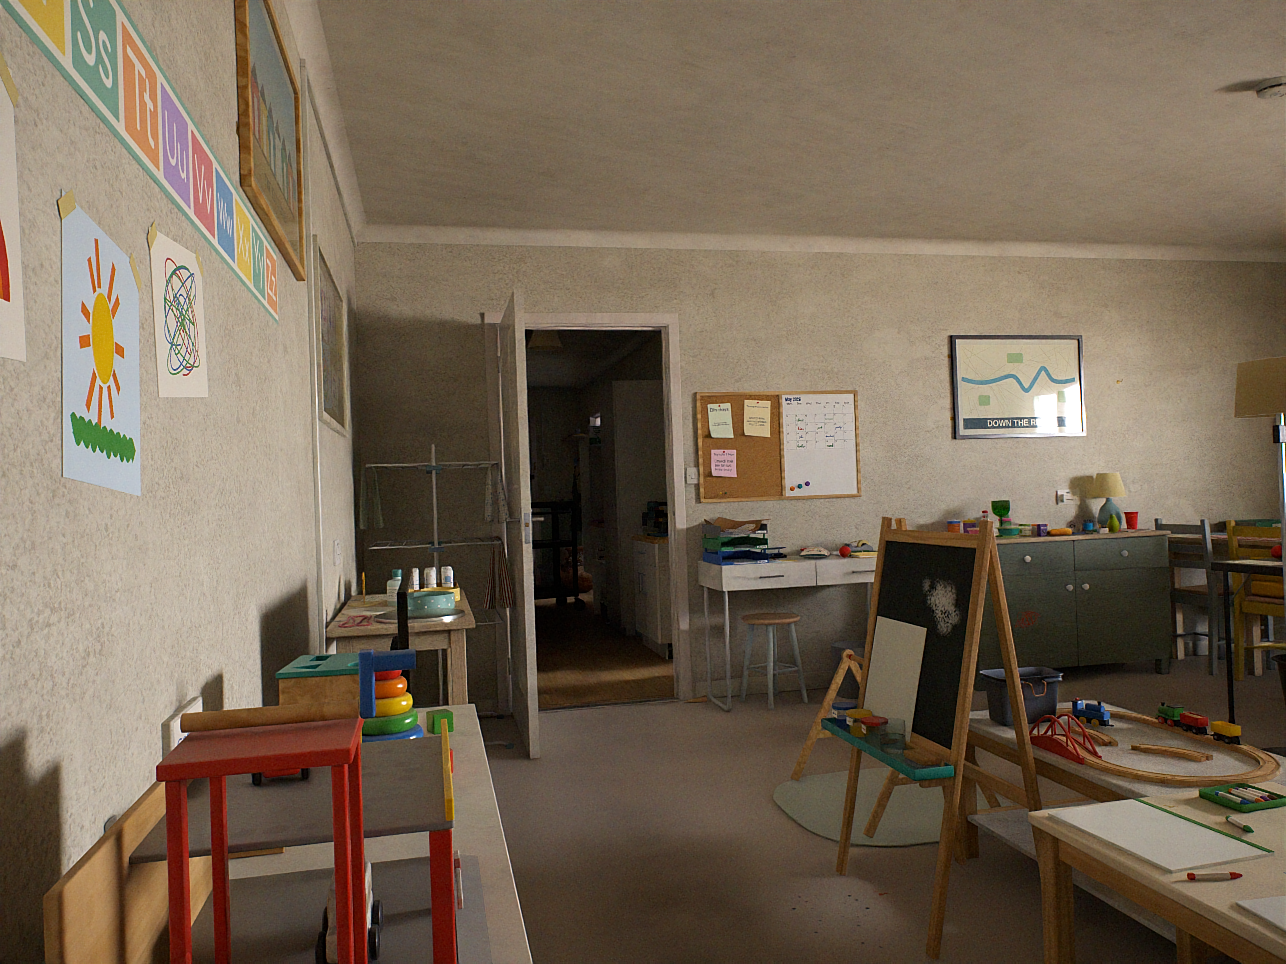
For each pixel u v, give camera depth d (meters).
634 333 8.318
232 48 1.767
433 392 4.877
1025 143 3.951
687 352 5.182
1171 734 2.568
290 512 2.304
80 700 0.901
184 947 0.532
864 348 5.415
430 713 1.440
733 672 5.207
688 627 5.140
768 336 5.287
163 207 1.253
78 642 0.901
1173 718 2.591
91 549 0.944
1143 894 1.581
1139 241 5.686
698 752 4.095
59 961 0.517
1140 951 2.250
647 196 4.475
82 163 0.956
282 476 2.197
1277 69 3.310
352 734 0.581
